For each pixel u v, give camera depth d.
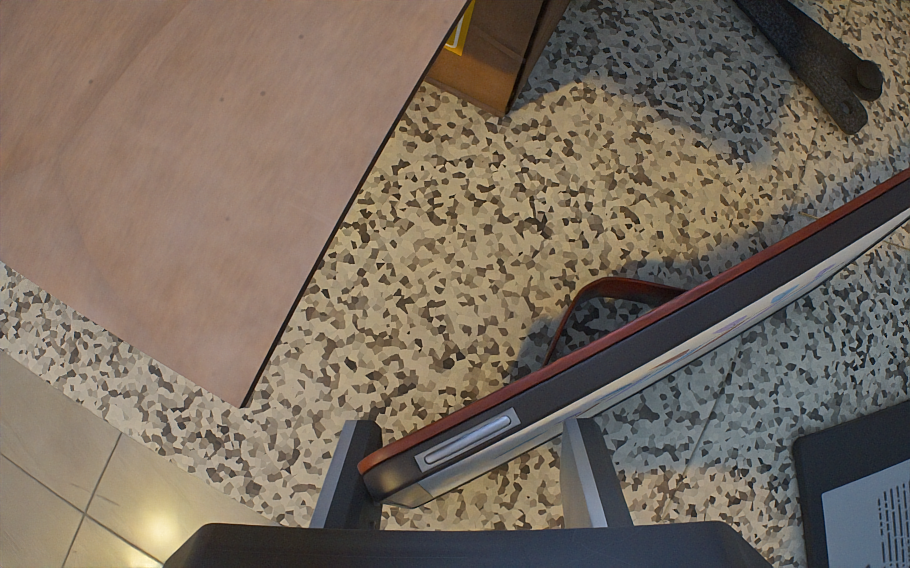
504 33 0.199
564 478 0.175
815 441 0.241
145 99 0.087
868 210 0.138
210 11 0.088
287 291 0.086
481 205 0.251
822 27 0.267
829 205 0.260
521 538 0.113
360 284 0.245
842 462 0.241
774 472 0.246
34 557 1.074
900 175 0.141
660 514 0.242
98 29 0.087
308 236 0.086
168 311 0.085
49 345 0.236
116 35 0.087
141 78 0.087
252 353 0.085
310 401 0.240
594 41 0.261
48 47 0.087
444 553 0.111
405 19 0.088
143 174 0.086
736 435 0.247
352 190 0.087
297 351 0.241
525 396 0.129
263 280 0.085
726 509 0.243
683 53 0.263
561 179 0.254
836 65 0.264
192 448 0.235
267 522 1.111
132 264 0.085
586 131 0.257
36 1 0.087
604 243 0.252
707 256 0.254
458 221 0.250
